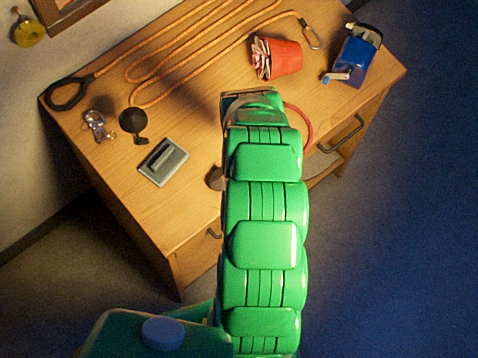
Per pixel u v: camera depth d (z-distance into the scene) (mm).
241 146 842
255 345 862
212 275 2250
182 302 2203
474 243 2329
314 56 1632
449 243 2325
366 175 2393
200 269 2083
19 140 1671
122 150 1529
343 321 2220
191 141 1544
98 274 2233
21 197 1932
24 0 1275
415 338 2213
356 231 2323
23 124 1625
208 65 1603
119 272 2238
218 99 1582
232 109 958
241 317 826
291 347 869
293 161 839
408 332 2219
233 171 829
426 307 2249
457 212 2363
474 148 2447
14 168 1768
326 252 2294
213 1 1663
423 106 2493
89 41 1535
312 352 2183
